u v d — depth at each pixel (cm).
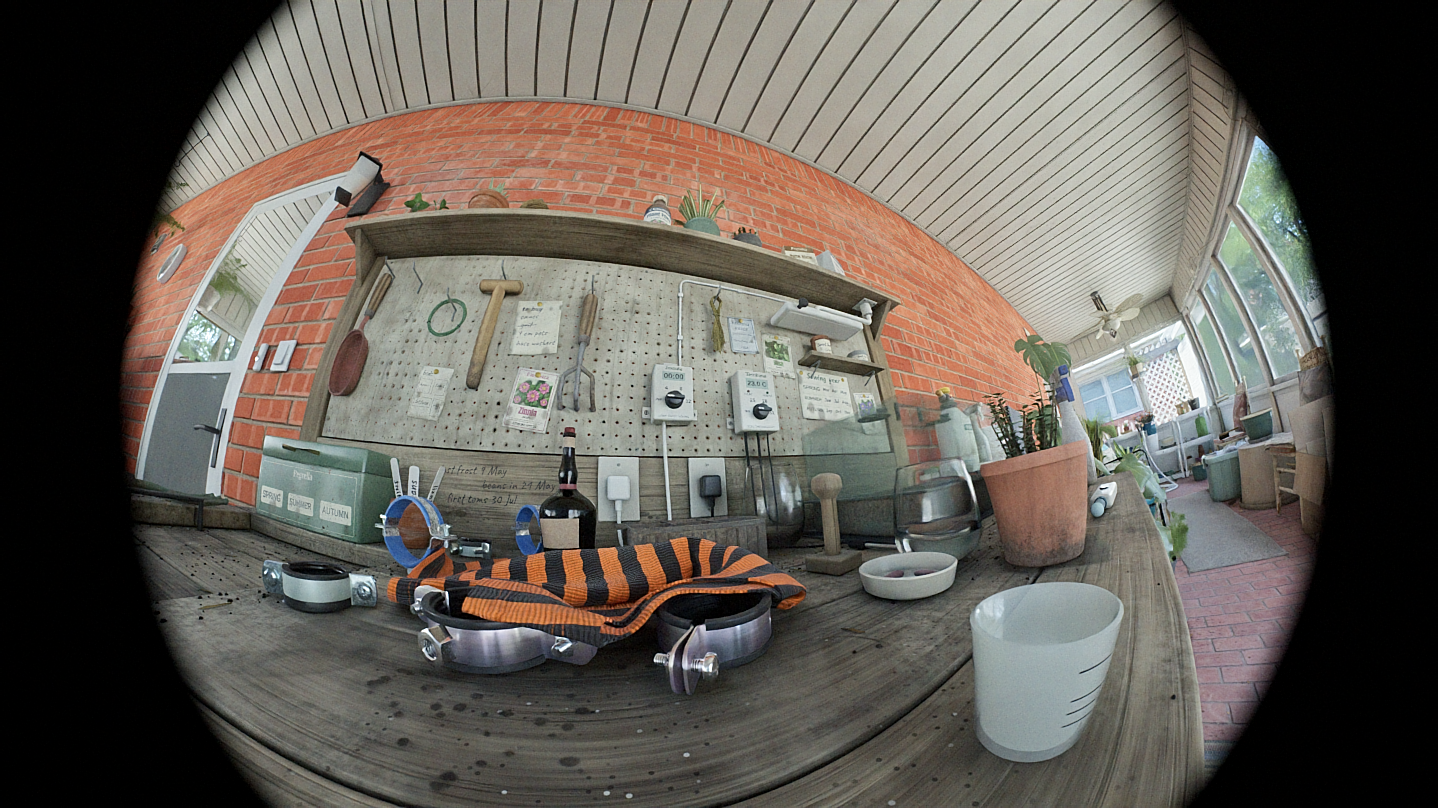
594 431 49.6
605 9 44.8
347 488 19.8
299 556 11.1
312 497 16.2
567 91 77.7
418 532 26.3
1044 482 12.5
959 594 13.3
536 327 50.4
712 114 102.4
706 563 22.4
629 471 48.0
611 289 59.0
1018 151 88.2
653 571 21.1
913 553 19.8
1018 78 47.4
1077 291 193.7
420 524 26.7
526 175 63.8
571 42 55.6
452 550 26.7
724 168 97.7
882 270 115.3
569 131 76.3
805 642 12.3
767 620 12.7
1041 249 157.3
